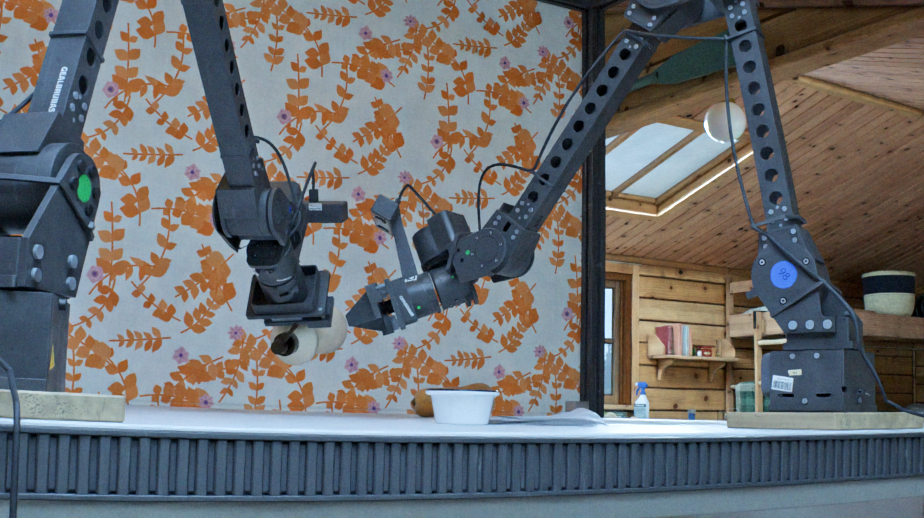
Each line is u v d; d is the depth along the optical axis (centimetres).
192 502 68.0
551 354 226.6
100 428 63.3
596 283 230.0
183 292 188.3
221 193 119.5
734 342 676.9
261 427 72.1
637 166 542.9
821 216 616.2
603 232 232.7
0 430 58.8
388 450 71.5
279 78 202.8
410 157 215.2
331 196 205.3
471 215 220.8
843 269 711.6
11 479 55.7
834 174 561.6
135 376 182.1
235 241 128.1
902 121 510.3
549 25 237.5
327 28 209.3
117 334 181.4
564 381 227.5
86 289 179.7
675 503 88.2
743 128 425.5
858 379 107.3
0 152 73.2
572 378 228.6
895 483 103.4
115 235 183.4
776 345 695.9
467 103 223.7
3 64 176.7
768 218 115.6
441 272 138.8
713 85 325.2
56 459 60.5
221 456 65.3
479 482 74.7
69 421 64.3
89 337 178.9
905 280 660.4
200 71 110.4
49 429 60.2
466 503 78.2
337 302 203.2
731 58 314.3
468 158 222.1
